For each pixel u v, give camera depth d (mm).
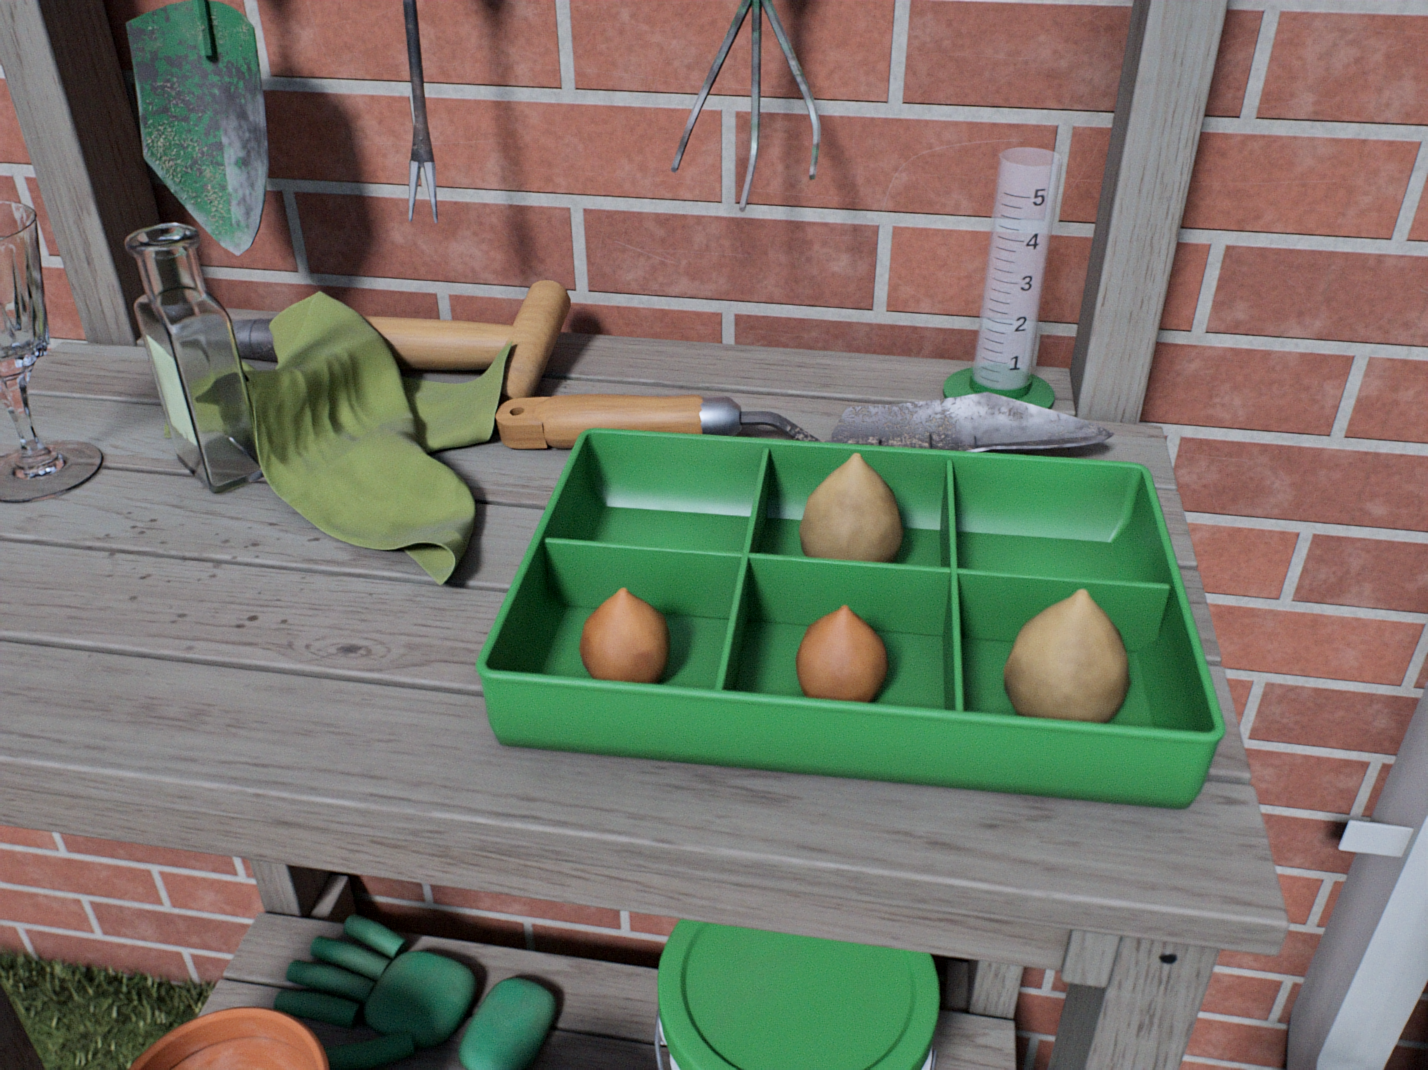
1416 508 839
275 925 1162
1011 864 469
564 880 537
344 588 614
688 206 809
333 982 1084
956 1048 1055
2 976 1422
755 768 506
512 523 661
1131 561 613
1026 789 491
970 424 715
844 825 485
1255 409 820
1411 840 916
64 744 524
